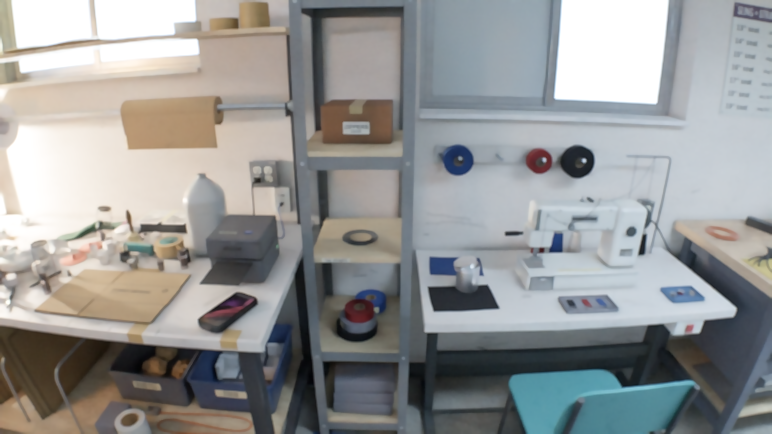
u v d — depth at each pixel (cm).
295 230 172.7
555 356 178.1
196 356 168.5
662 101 176.9
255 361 111.4
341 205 182.0
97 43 136.1
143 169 178.1
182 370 172.9
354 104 144.1
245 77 164.4
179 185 180.3
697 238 164.6
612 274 149.9
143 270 138.2
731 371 146.5
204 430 150.4
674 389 98.0
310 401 196.1
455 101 182.9
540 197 179.1
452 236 185.9
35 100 167.6
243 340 105.0
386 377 172.9
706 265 168.5
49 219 181.3
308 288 149.0
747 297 142.1
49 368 152.1
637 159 163.8
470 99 182.5
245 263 128.1
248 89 166.0
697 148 169.8
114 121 170.9
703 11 150.2
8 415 142.4
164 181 179.8
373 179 177.8
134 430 136.4
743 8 148.1
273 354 191.1
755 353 129.9
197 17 156.5
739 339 144.3
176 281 130.7
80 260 142.5
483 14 171.1
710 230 166.8
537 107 179.5
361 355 159.1
